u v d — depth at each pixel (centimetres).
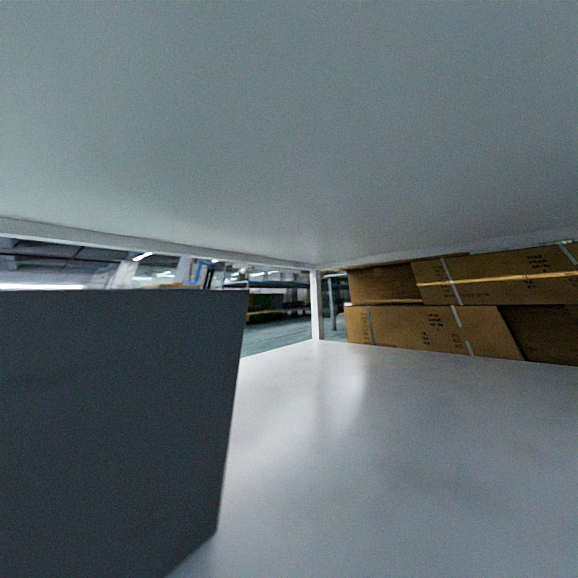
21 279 1188.4
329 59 15.6
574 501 18.2
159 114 19.6
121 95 17.7
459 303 85.0
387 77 17.1
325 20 13.4
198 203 37.7
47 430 13.0
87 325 16.0
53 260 1045.8
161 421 16.9
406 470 22.1
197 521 16.2
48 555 11.6
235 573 14.3
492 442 25.7
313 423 30.9
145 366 17.5
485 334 76.2
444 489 19.8
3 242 674.5
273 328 267.0
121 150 24.1
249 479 21.7
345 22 13.6
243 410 35.3
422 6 12.9
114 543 13.2
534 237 63.9
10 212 38.5
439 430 28.3
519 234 66.3
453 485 20.2
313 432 28.9
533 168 30.8
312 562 14.7
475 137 24.1
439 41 14.8
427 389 40.4
